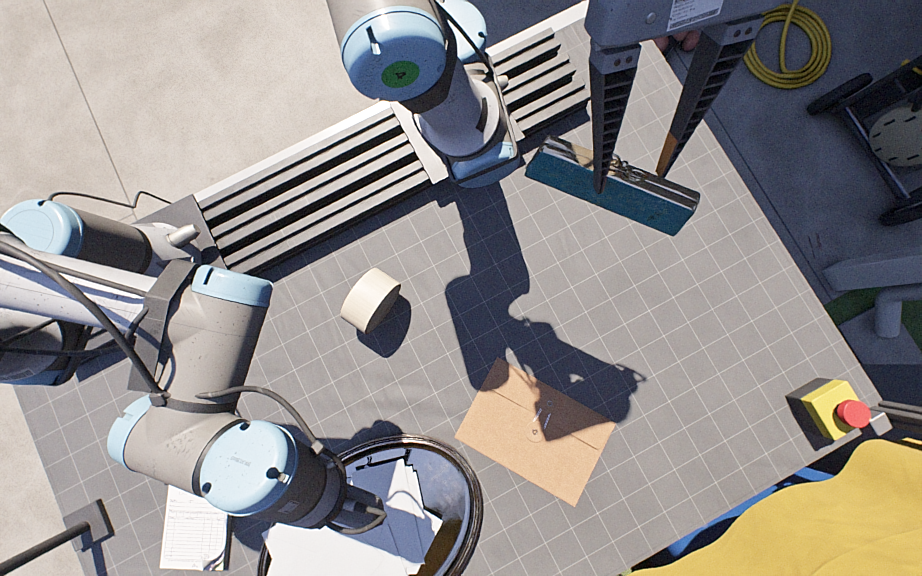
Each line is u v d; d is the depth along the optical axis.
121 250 0.528
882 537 0.510
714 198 0.714
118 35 1.648
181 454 0.301
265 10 1.657
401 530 0.639
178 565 0.634
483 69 0.496
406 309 0.695
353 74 0.274
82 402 0.680
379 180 0.681
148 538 0.653
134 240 0.552
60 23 1.656
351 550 0.632
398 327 0.691
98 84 1.623
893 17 1.633
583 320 0.690
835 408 0.616
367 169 0.683
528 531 0.650
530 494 0.657
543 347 0.685
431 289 0.698
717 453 0.663
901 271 1.250
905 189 1.442
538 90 0.703
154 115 1.605
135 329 0.304
